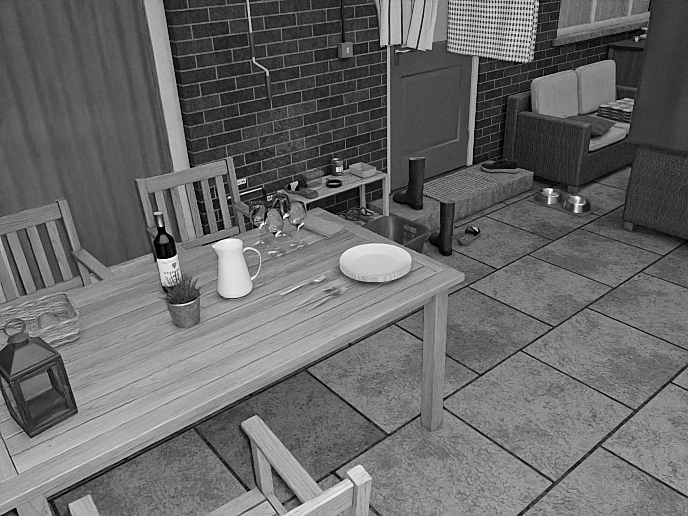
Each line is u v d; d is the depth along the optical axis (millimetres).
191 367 1788
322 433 2561
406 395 2754
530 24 2406
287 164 3862
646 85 2120
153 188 2892
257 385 1831
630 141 2224
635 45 5647
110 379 1752
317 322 1975
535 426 2547
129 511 2241
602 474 2305
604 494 2222
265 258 2401
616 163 5070
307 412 2680
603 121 4861
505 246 4052
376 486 2297
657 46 2048
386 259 2299
